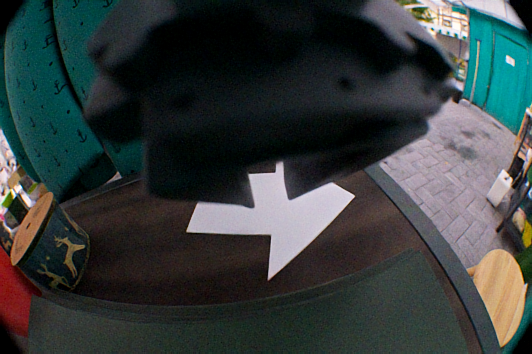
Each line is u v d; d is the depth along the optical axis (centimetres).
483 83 159.9
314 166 6.9
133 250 13.1
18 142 13.1
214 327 5.6
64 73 12.2
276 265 11.3
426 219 11.4
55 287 7.5
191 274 11.4
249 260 11.9
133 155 21.2
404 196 13.6
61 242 9.3
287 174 10.4
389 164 116.8
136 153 21.2
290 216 14.1
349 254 11.1
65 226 10.5
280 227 13.5
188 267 11.8
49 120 13.5
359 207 13.8
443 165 106.3
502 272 14.9
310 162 7.2
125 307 7.3
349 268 10.4
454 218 72.9
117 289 10.2
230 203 6.9
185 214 15.7
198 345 5.0
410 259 6.3
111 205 18.0
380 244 11.1
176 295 10.2
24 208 117.2
